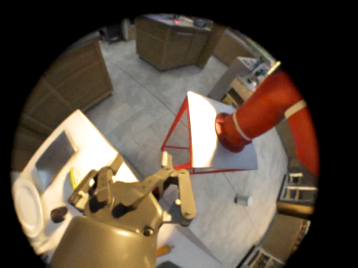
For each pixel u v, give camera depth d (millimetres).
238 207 1444
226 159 357
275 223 1540
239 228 1418
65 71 459
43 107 530
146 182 91
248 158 389
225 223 1363
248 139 290
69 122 276
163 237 303
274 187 1785
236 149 363
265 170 1723
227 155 360
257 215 1550
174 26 596
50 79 403
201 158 334
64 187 253
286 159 2161
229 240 1354
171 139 1325
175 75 1502
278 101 110
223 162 352
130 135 1228
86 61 529
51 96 529
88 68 605
